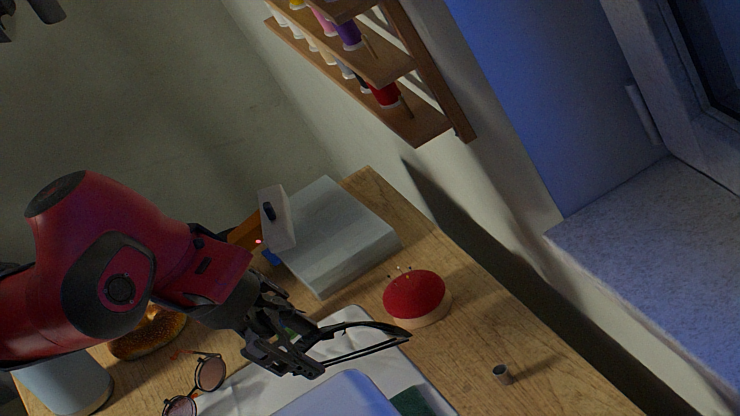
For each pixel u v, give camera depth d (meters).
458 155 1.574
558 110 1.270
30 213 1.274
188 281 1.329
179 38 2.530
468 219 1.826
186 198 2.683
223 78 2.611
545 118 1.267
